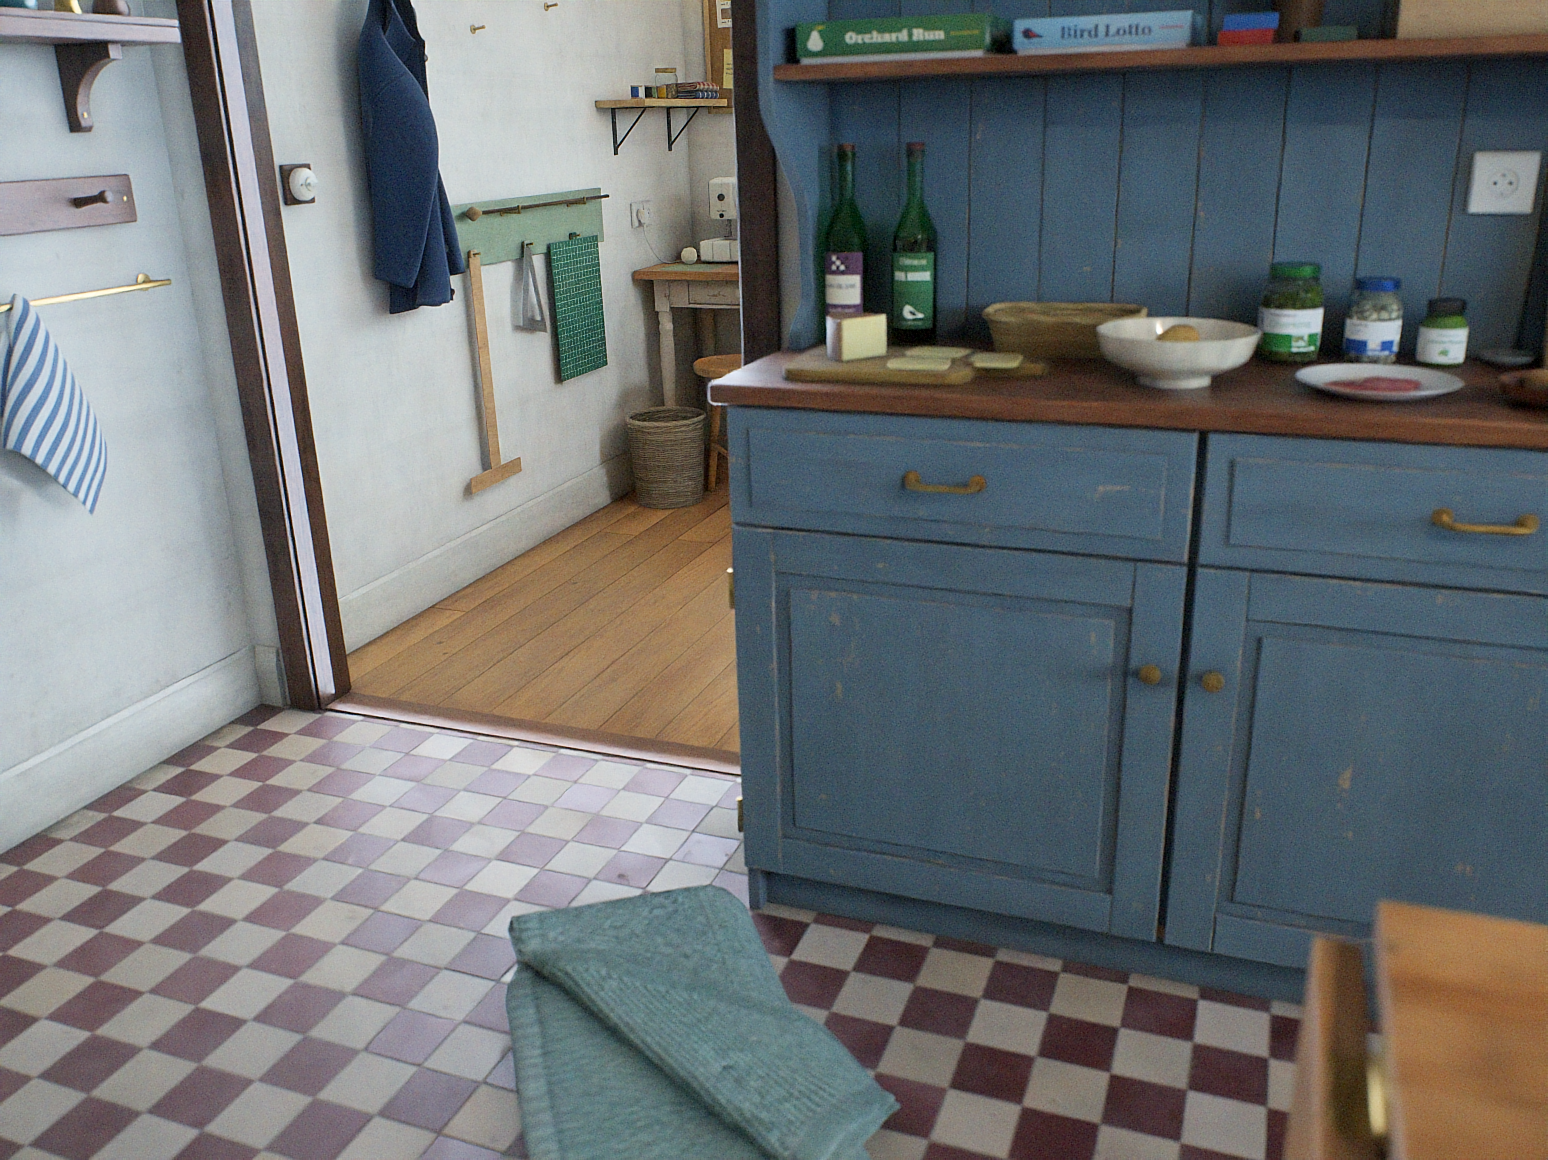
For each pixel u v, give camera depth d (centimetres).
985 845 192.3
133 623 262.5
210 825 245.2
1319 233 188.2
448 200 325.2
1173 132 190.8
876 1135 166.0
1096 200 197.7
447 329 352.2
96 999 196.4
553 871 227.1
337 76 302.5
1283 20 173.6
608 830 239.7
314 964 203.5
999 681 183.0
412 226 314.5
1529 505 150.8
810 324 208.8
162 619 269.4
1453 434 150.5
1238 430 159.1
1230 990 190.7
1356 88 180.6
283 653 289.4
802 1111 152.4
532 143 382.4
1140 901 185.8
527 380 392.4
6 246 228.2
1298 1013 186.0
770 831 205.1
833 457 180.3
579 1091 162.6
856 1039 183.4
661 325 455.7
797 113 194.5
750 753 201.7
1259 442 159.7
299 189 289.6
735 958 185.1
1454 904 169.8
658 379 475.7
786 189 215.9
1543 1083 65.9
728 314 495.7
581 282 411.1
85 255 243.6
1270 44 160.9
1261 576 164.9
